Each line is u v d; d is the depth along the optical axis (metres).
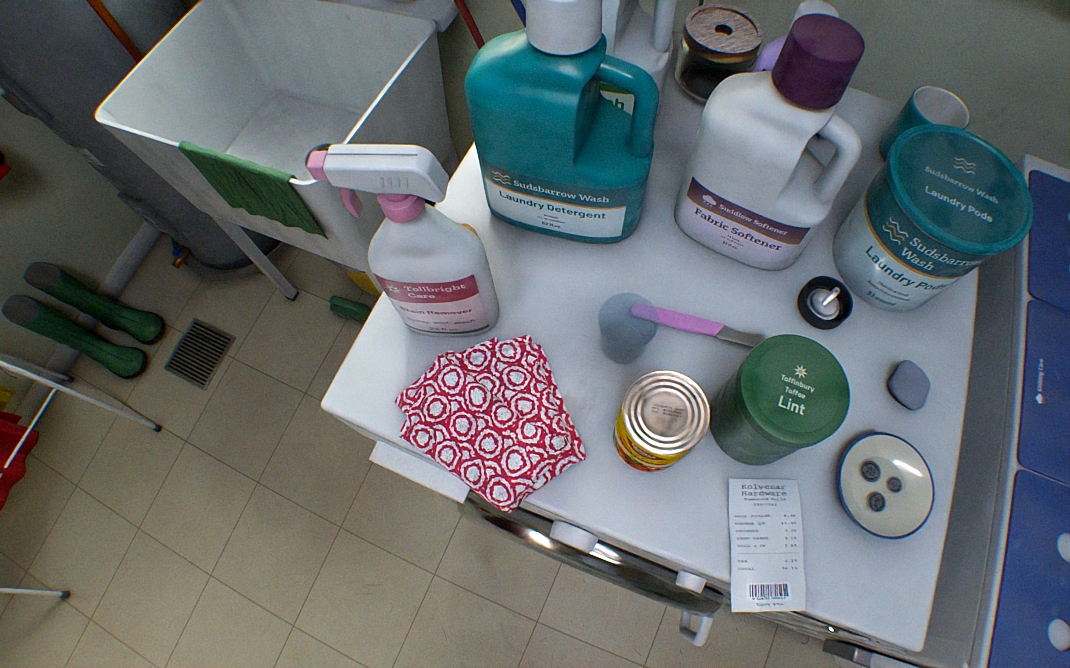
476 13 1.078
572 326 0.608
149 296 1.782
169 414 1.619
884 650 0.705
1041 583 0.483
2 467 1.195
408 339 0.608
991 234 0.458
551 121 0.469
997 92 0.767
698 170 0.545
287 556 1.457
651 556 0.568
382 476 1.536
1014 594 0.481
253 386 1.646
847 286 0.617
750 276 0.624
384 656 1.358
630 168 0.535
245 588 1.425
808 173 0.532
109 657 1.353
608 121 0.544
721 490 0.538
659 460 0.478
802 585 0.496
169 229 1.536
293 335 1.705
